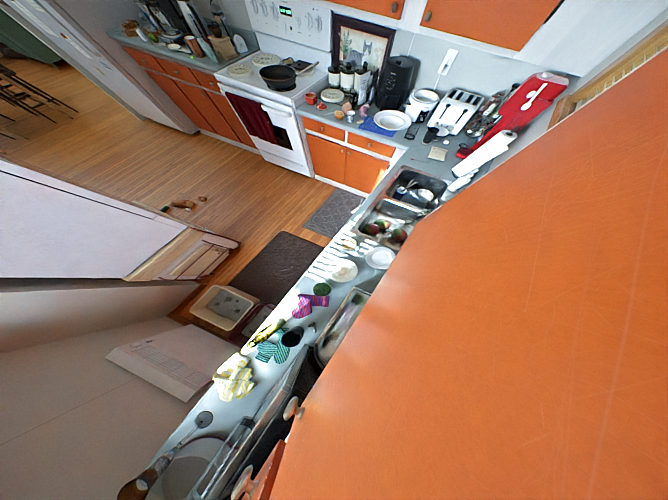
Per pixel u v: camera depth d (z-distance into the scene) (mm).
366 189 1759
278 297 1475
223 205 1782
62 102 2031
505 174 147
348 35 1022
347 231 837
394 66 939
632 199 56
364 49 1050
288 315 687
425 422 69
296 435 179
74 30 1187
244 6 1100
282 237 1678
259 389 597
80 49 1351
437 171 1012
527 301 65
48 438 514
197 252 1160
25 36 2128
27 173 493
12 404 550
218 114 1653
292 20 1033
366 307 267
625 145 70
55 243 621
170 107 1793
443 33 710
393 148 1157
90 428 570
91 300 818
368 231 959
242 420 512
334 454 106
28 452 476
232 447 502
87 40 1236
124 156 1944
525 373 52
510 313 67
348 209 1839
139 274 931
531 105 716
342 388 156
